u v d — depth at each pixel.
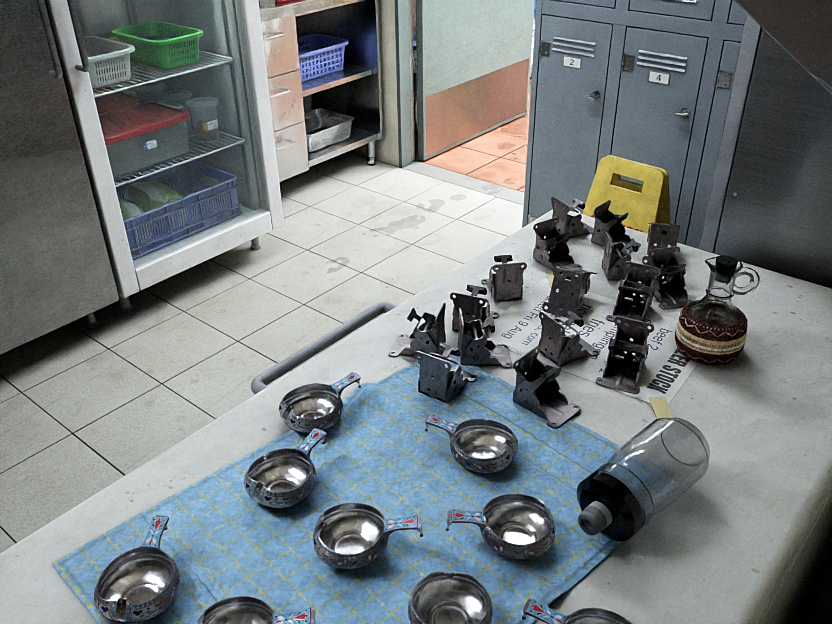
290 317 2.739
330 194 3.635
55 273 2.412
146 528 0.793
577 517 0.795
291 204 3.547
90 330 2.692
